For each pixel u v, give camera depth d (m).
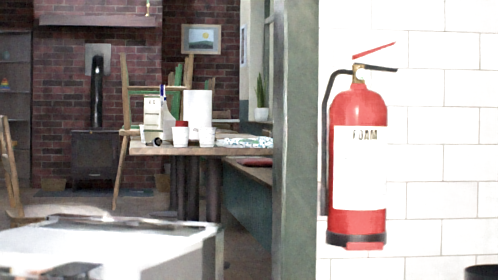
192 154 3.143
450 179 2.183
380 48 2.036
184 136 3.172
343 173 1.987
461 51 2.178
